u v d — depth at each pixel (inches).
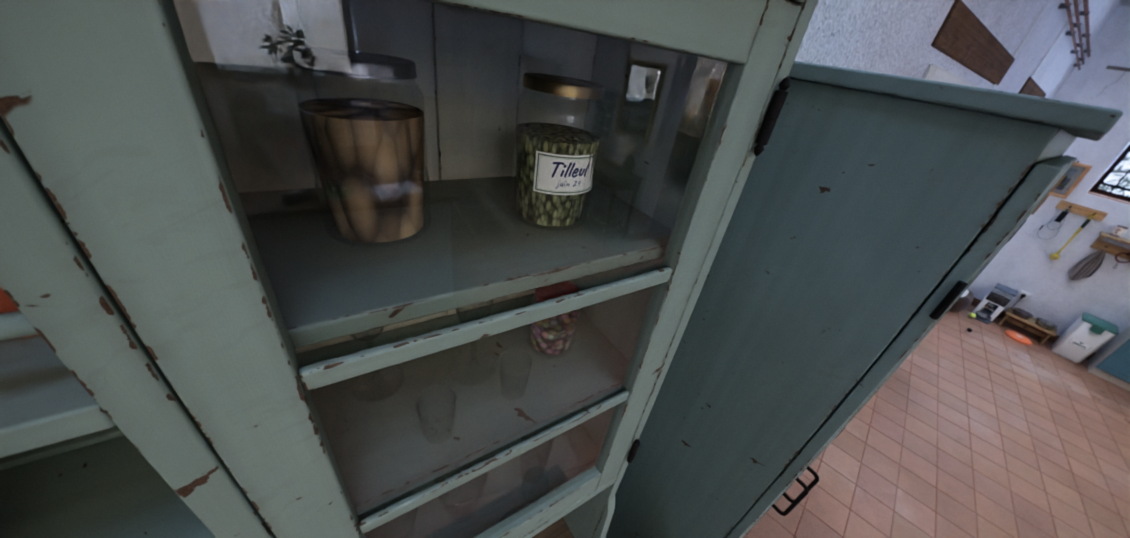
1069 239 141.14
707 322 28.75
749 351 26.03
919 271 17.30
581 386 20.24
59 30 4.17
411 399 17.95
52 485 12.49
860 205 18.86
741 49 10.79
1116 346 129.55
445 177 18.88
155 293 6.01
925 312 17.43
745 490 28.49
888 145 17.43
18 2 3.91
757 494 27.59
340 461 14.94
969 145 15.12
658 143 17.42
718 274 27.09
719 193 14.17
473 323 10.70
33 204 4.79
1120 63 124.95
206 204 5.80
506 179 20.27
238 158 13.89
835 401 21.64
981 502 81.80
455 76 16.68
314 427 9.26
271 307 7.27
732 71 11.68
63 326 5.60
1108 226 133.77
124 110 4.80
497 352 21.49
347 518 11.84
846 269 19.94
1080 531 78.32
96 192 5.03
